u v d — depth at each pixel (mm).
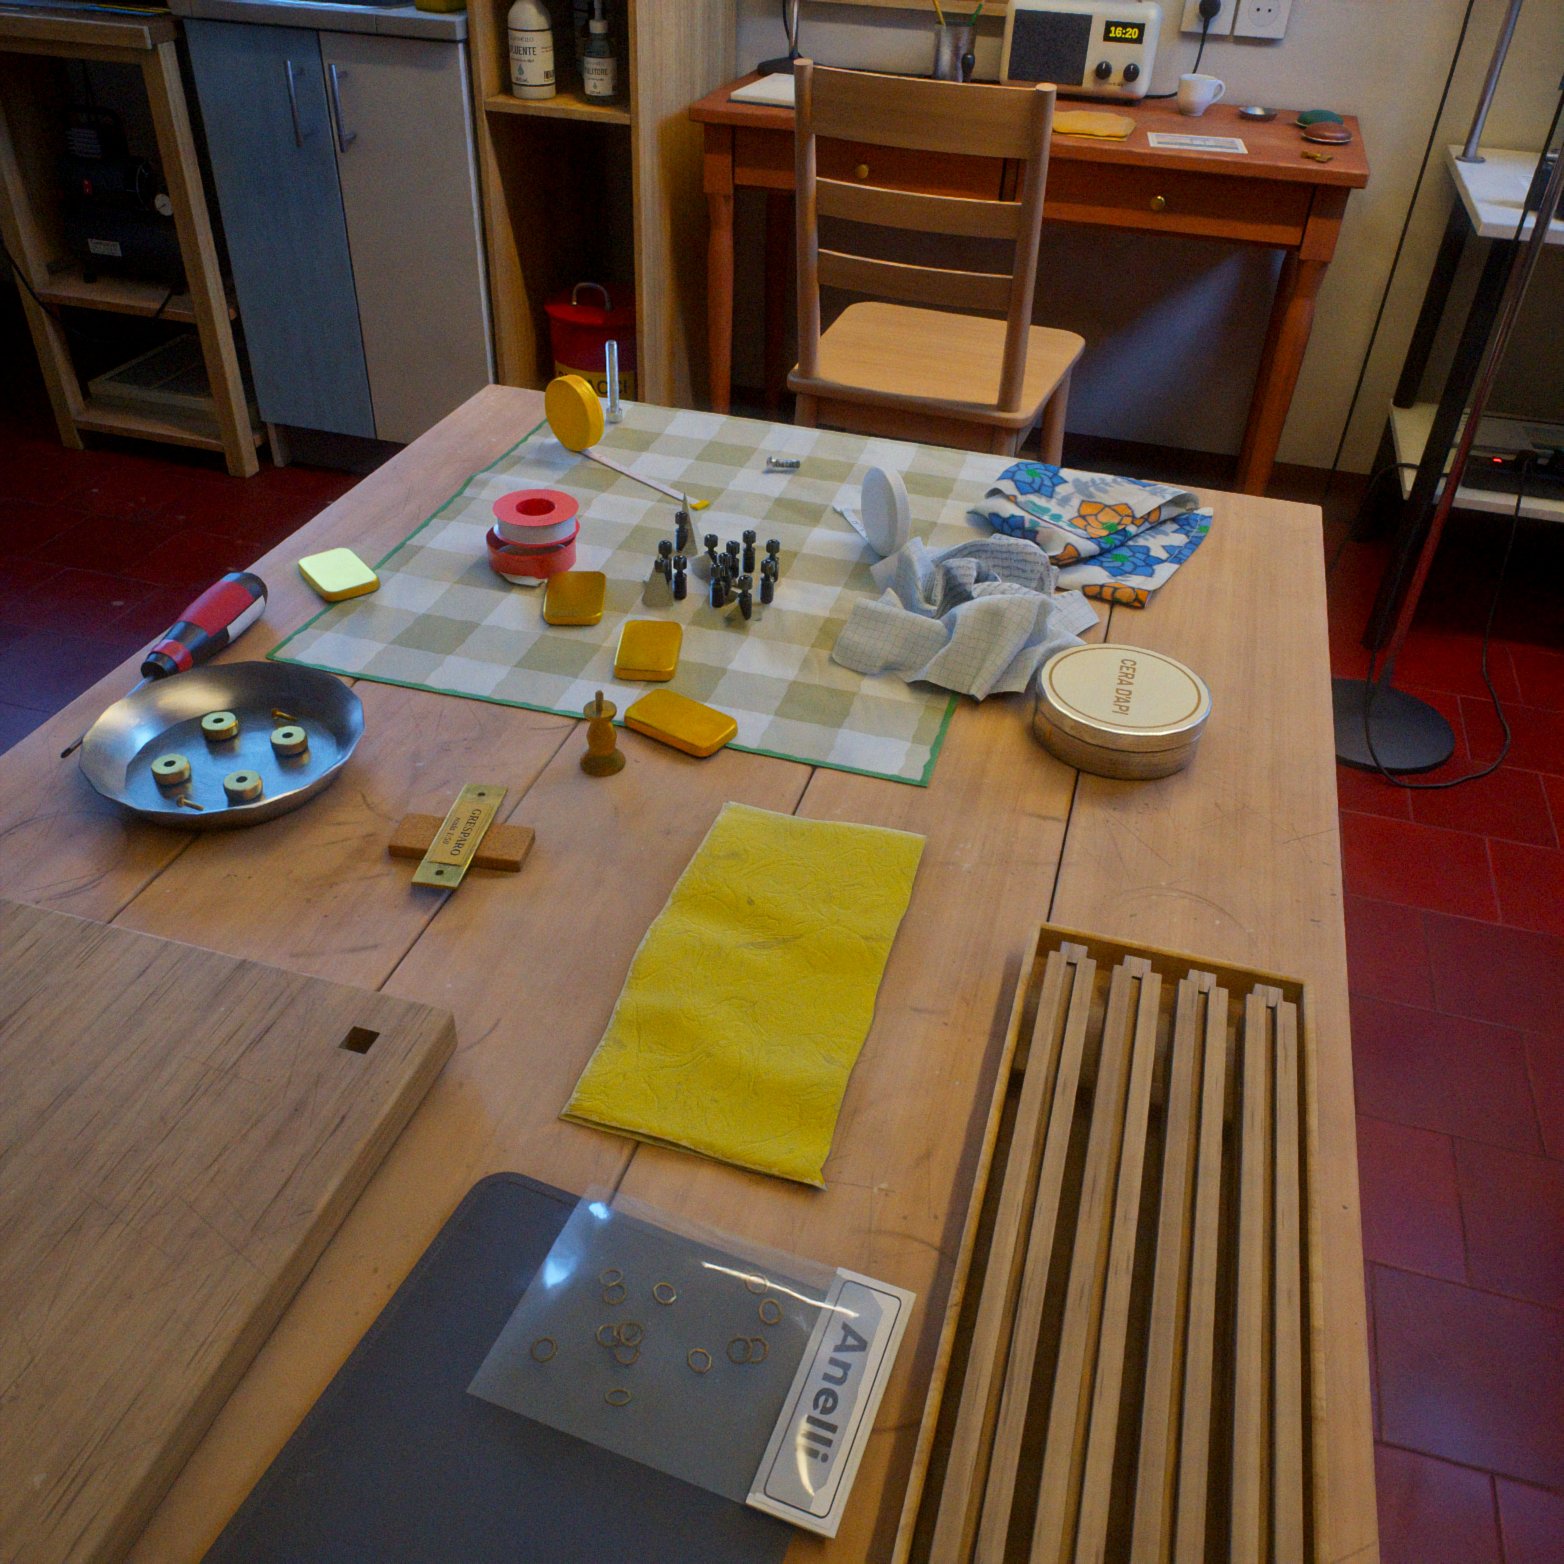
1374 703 2185
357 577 798
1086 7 2337
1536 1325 1366
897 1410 414
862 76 1775
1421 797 2072
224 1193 439
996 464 972
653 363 2544
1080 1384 390
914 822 644
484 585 810
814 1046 527
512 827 620
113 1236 425
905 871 606
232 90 2419
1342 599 2567
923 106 1765
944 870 617
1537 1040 1677
